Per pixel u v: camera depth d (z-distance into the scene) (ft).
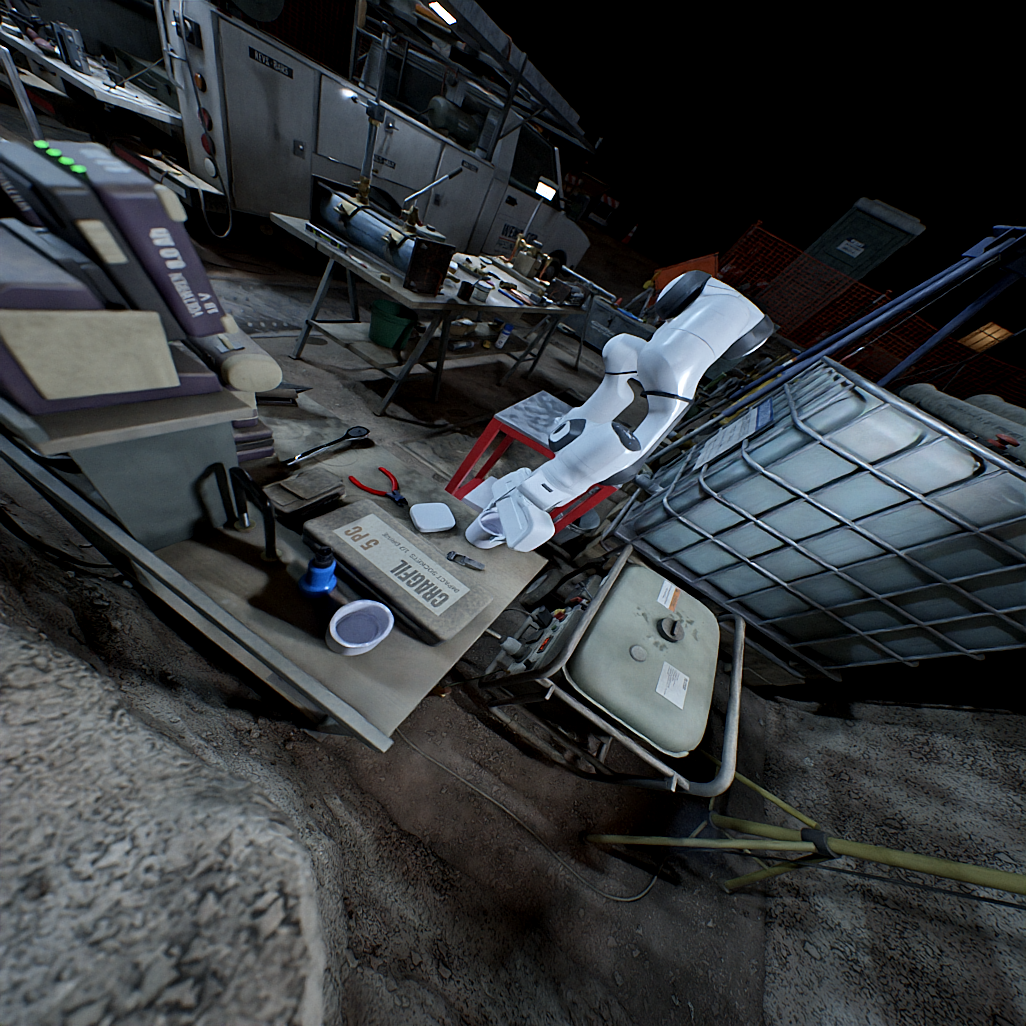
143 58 7.474
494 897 2.986
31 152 0.721
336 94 7.326
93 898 0.699
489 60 9.832
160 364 0.986
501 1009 2.287
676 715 2.899
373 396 7.375
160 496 1.293
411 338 7.632
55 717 0.884
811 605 4.449
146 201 0.778
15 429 0.852
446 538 2.196
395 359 6.706
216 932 0.712
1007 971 2.936
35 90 7.438
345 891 2.241
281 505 1.784
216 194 7.361
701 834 3.973
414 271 4.974
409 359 6.293
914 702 5.101
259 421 1.900
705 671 3.355
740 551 4.477
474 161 10.634
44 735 0.848
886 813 4.132
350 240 5.684
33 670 0.924
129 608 3.083
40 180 0.684
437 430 7.398
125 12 7.700
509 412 3.650
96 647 2.254
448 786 3.395
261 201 7.913
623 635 3.262
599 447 1.657
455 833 3.185
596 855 3.469
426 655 1.661
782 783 4.642
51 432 0.898
